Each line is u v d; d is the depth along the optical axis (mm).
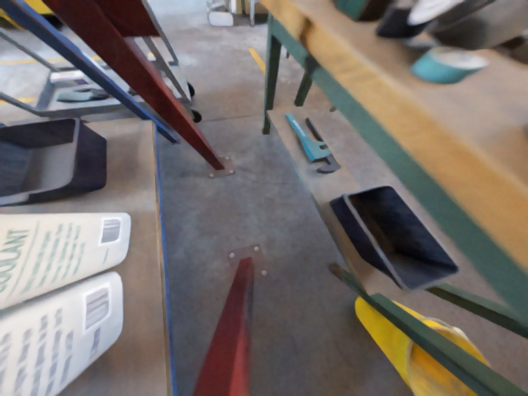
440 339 217
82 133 401
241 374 157
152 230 372
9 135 400
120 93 423
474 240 128
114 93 419
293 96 961
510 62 155
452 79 122
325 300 479
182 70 706
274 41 358
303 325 448
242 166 694
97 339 245
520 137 101
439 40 139
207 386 139
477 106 115
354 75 156
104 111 574
